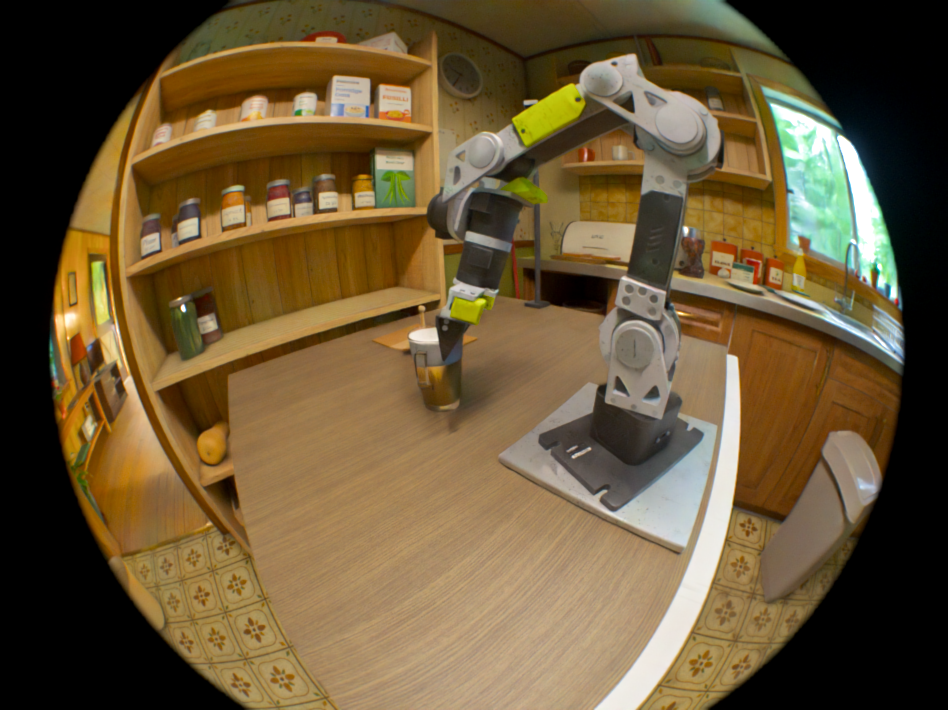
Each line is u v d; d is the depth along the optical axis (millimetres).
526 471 284
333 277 1010
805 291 728
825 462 360
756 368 682
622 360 247
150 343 445
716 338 779
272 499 241
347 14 549
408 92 751
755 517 731
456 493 272
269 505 232
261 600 565
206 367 527
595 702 67
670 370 281
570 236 1352
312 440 344
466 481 287
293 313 906
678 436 289
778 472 625
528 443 325
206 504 723
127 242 281
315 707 213
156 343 494
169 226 497
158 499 766
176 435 484
